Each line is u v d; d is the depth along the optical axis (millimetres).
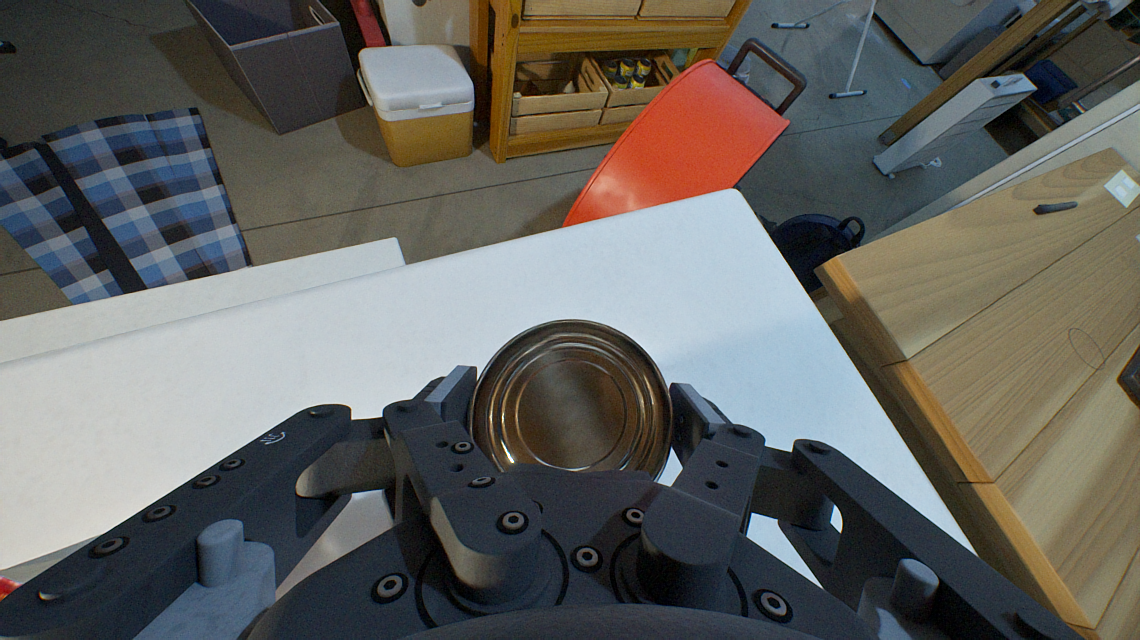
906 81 2795
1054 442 452
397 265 338
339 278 320
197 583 53
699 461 76
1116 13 1436
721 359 374
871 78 2658
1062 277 610
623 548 60
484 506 54
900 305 476
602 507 69
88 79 1187
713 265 420
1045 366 505
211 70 1315
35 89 1132
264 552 60
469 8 1231
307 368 276
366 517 251
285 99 1208
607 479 78
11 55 1153
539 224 1419
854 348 536
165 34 1324
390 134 1220
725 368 371
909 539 66
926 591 58
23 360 238
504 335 325
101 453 229
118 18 1300
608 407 132
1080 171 807
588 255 381
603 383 136
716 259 424
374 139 1378
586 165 1602
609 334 147
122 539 50
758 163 1920
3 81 1116
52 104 1128
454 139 1350
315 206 1219
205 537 52
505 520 51
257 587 54
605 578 54
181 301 284
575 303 356
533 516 53
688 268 409
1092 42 2696
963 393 444
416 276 326
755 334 397
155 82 1243
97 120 1126
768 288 428
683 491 66
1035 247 625
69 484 220
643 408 131
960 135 2097
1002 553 415
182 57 1305
